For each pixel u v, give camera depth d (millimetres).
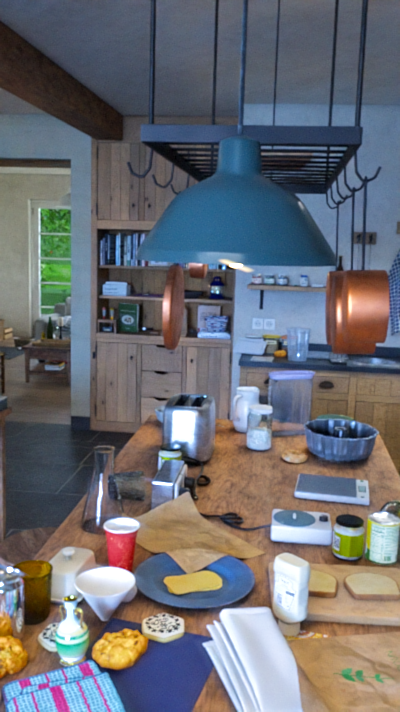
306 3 2902
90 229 5825
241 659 1166
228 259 895
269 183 977
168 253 929
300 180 2175
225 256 896
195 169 1914
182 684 1174
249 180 967
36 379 8197
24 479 4815
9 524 4057
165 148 1450
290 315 5233
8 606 1251
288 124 5020
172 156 1539
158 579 1524
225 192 940
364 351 1548
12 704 1098
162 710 1107
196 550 1633
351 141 1190
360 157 4994
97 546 1693
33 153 5784
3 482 3549
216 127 1214
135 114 5598
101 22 3242
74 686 1142
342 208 5064
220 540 1746
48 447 5564
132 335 5911
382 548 1633
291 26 3214
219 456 2434
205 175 2110
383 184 5003
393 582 1493
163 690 1157
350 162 5008
